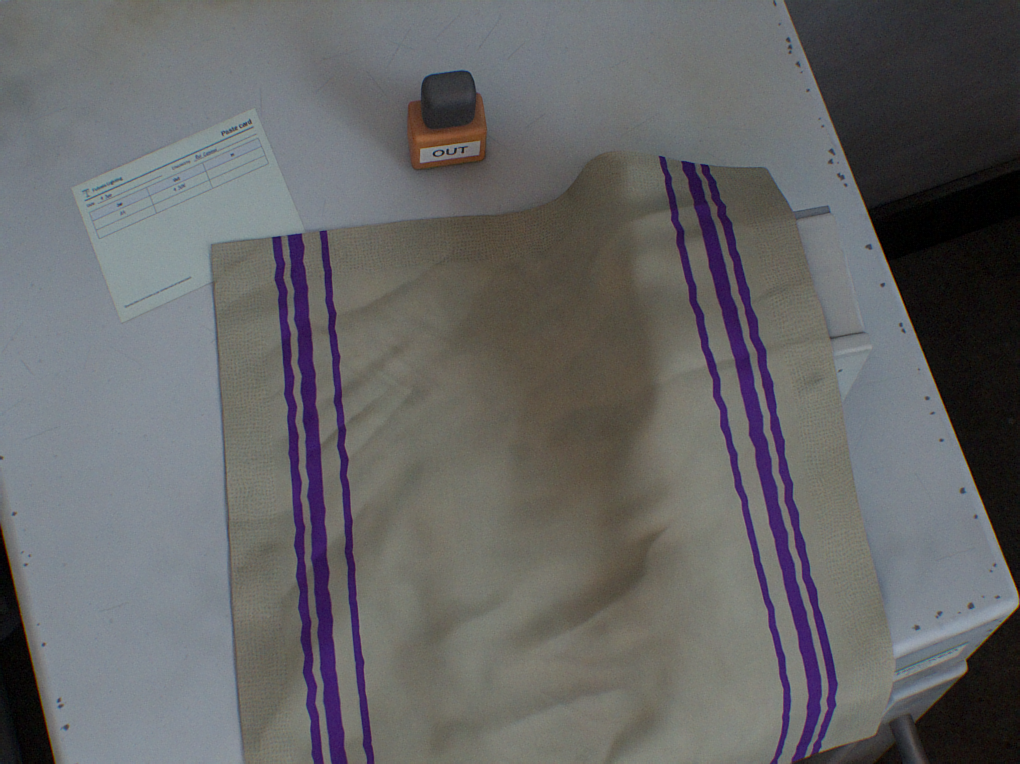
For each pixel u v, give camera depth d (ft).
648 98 3.403
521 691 3.031
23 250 3.238
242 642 3.036
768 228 3.057
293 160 3.323
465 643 3.040
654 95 3.406
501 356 3.213
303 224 3.284
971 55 5.331
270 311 3.224
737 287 3.010
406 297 3.246
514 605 3.081
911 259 6.406
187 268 3.243
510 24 3.437
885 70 5.208
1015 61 5.477
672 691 3.023
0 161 3.290
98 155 3.304
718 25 3.461
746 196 3.129
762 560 3.051
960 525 3.174
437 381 3.200
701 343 2.974
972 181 6.088
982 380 6.277
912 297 6.360
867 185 5.866
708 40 3.449
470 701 3.008
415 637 3.049
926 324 6.331
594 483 3.075
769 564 3.056
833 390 3.007
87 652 3.020
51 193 3.276
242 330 3.210
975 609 3.128
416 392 3.191
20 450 3.122
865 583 3.096
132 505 3.103
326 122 3.351
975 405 6.246
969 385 6.268
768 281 3.015
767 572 3.054
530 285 3.246
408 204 3.308
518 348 3.210
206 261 3.249
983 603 3.132
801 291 3.011
